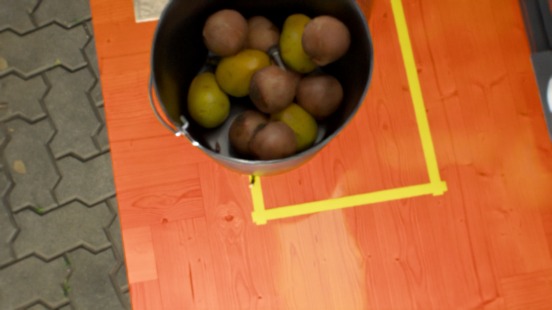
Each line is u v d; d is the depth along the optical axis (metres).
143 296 1.815
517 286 1.822
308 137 1.817
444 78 1.915
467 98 1.905
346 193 1.861
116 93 1.905
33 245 2.628
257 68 1.804
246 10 1.860
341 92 1.828
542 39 1.891
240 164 1.671
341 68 1.853
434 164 1.875
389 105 1.902
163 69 1.739
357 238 1.841
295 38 1.790
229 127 1.886
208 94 1.820
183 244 1.838
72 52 2.754
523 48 1.930
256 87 1.764
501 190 1.864
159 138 1.885
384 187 1.864
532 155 1.880
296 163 1.745
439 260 1.832
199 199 1.858
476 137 1.887
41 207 2.652
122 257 2.624
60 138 2.696
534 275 1.827
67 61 2.748
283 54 1.807
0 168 2.682
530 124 1.894
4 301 2.594
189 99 1.836
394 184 1.866
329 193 1.861
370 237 1.842
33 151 2.688
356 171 1.871
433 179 1.868
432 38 1.934
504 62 1.923
